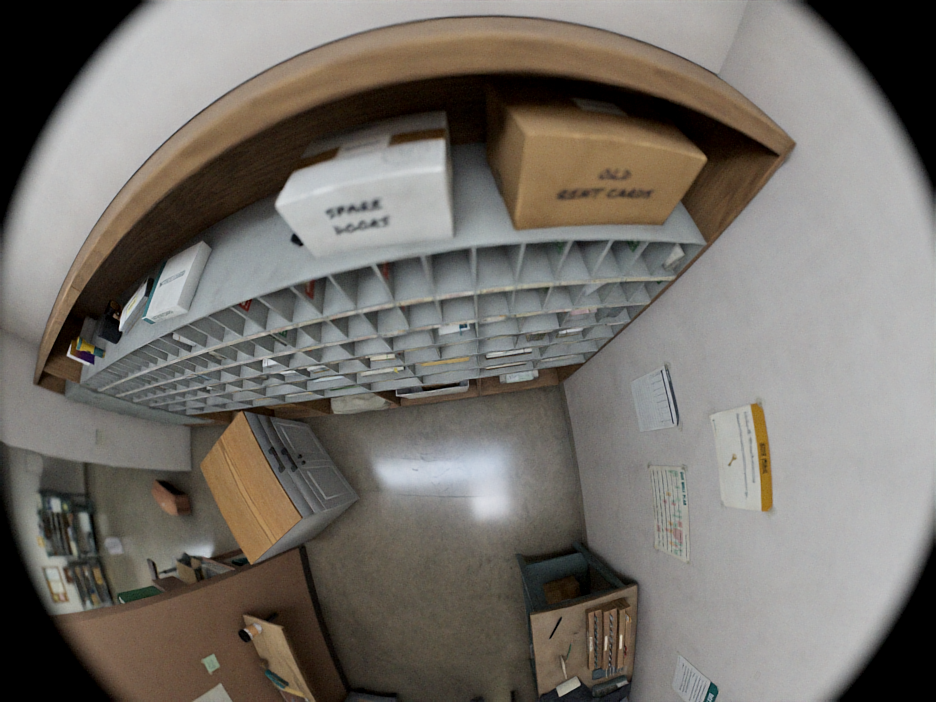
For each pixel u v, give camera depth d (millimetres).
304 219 395
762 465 408
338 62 149
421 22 213
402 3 178
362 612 1625
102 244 155
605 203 445
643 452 1006
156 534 1641
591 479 1612
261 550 1095
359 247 495
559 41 150
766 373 408
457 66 184
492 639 1553
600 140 306
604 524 1409
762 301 395
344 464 1990
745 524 431
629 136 305
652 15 154
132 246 445
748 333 454
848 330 177
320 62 148
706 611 473
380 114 475
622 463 1197
